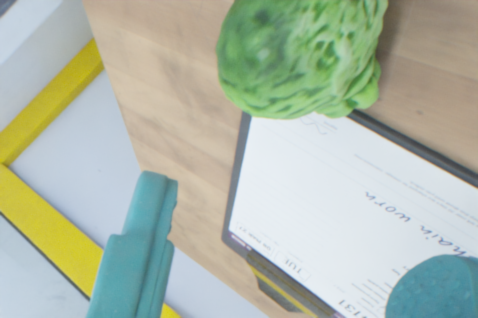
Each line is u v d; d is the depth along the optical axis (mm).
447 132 163
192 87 267
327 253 290
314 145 218
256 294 481
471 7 127
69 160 866
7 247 1219
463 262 104
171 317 646
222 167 317
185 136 323
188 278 681
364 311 312
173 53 255
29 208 834
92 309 89
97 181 820
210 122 282
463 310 100
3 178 891
